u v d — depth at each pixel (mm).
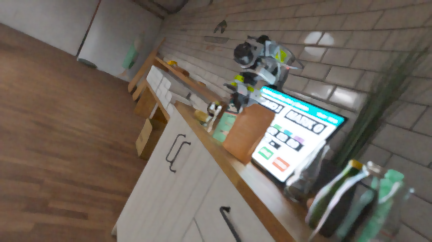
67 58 5899
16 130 2166
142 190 1415
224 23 3028
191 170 1017
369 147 1066
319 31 1590
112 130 3148
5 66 3484
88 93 4123
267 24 2170
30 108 2653
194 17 4353
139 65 7237
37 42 5937
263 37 976
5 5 5952
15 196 1535
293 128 915
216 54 2883
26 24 6135
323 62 1461
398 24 1182
